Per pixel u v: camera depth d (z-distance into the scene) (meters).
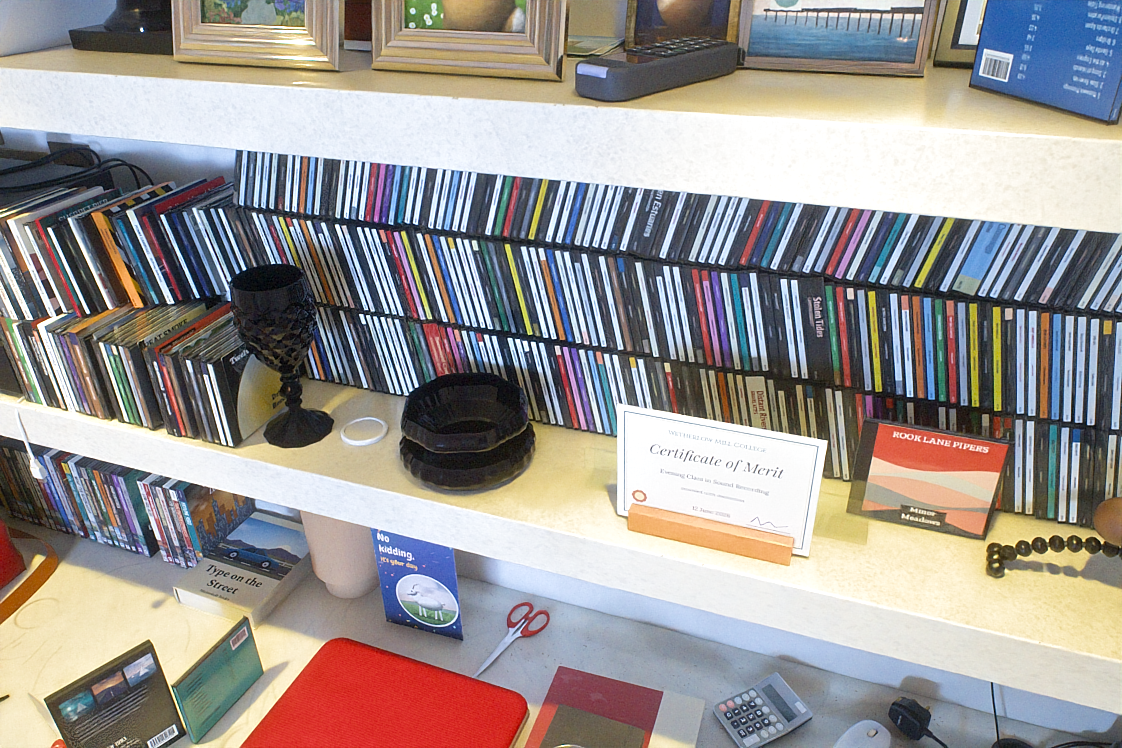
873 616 0.823
